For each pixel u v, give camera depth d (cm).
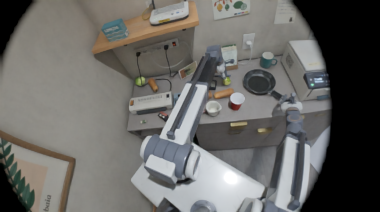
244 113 89.2
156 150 42.3
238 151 149.4
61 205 53.0
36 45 52.4
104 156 86.2
